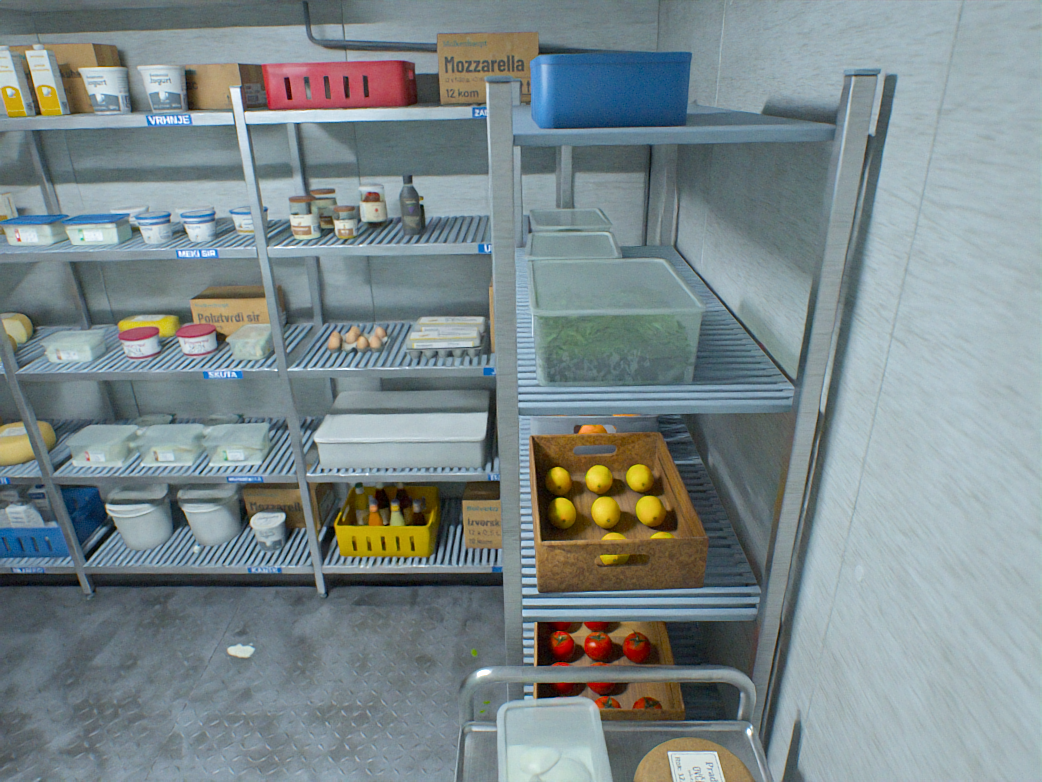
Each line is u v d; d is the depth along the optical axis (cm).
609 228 249.5
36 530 257.3
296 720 211.9
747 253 134.7
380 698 219.0
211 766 197.8
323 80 191.1
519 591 111.1
